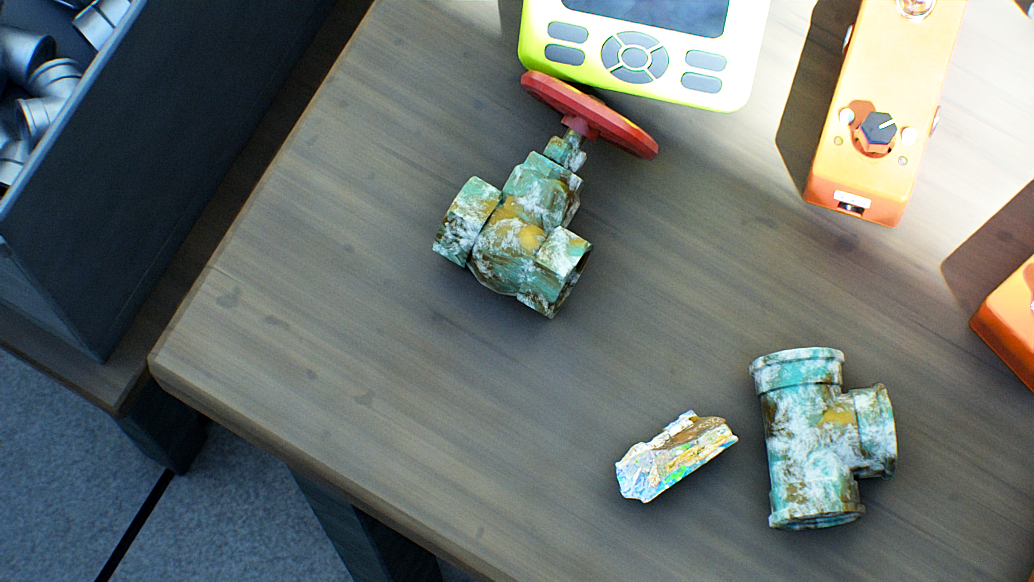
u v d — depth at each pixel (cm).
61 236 127.9
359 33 97.4
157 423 161.8
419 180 95.8
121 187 132.8
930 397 93.6
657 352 94.1
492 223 92.0
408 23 97.3
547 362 94.1
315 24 150.7
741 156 95.9
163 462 173.3
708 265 94.9
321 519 133.2
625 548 92.4
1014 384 93.7
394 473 93.2
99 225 132.7
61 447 177.0
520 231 91.7
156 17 123.8
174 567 174.9
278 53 146.7
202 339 94.5
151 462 176.7
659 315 94.5
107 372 147.5
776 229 95.2
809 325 94.3
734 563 92.2
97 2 145.7
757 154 95.9
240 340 94.4
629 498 92.9
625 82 94.1
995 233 95.0
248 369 94.2
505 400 93.8
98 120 123.9
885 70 92.8
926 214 95.3
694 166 95.8
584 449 93.3
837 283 94.7
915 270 94.7
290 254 95.2
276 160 96.3
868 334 94.2
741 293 94.6
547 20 92.7
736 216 95.3
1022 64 96.6
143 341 147.9
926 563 92.1
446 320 94.5
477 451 93.3
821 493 89.6
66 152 122.0
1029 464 93.0
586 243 92.1
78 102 120.0
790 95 96.4
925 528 92.4
